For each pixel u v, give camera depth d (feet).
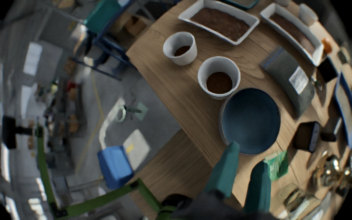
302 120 0.462
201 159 1.316
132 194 1.717
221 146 0.760
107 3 1.523
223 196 0.202
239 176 0.659
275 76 0.581
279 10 0.474
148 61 1.175
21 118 7.708
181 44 0.929
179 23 1.075
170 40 0.854
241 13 0.677
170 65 1.040
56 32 7.110
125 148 5.179
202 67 0.685
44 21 3.940
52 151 7.730
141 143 4.771
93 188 6.655
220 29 0.818
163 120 4.436
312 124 0.306
